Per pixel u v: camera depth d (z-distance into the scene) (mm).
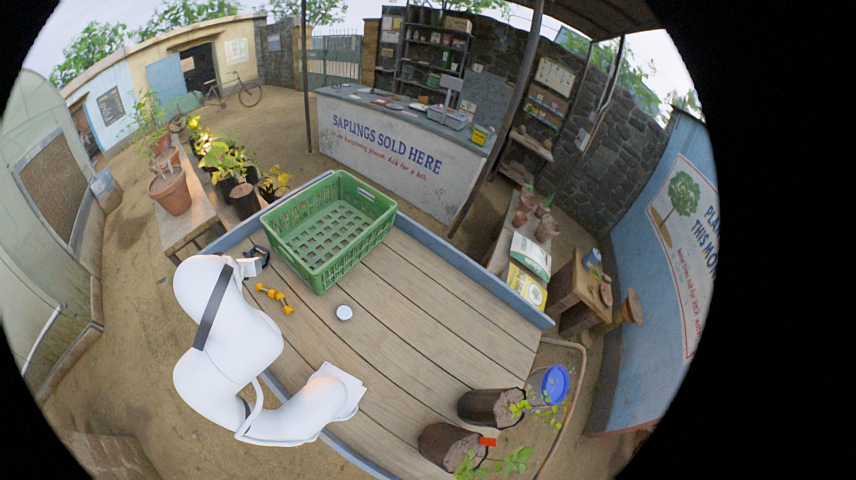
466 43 1833
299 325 600
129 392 583
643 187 866
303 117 3632
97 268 1136
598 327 828
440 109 1492
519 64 1704
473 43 1942
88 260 1003
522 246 1079
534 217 1402
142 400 600
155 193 564
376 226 687
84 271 882
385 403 446
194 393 133
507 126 976
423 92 3059
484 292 686
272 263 744
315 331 591
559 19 777
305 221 870
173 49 2997
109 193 1702
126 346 840
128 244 1518
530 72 1658
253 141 2970
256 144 2895
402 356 545
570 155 1819
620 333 668
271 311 622
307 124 2375
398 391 470
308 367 512
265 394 935
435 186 1783
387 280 723
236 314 187
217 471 442
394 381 492
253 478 484
